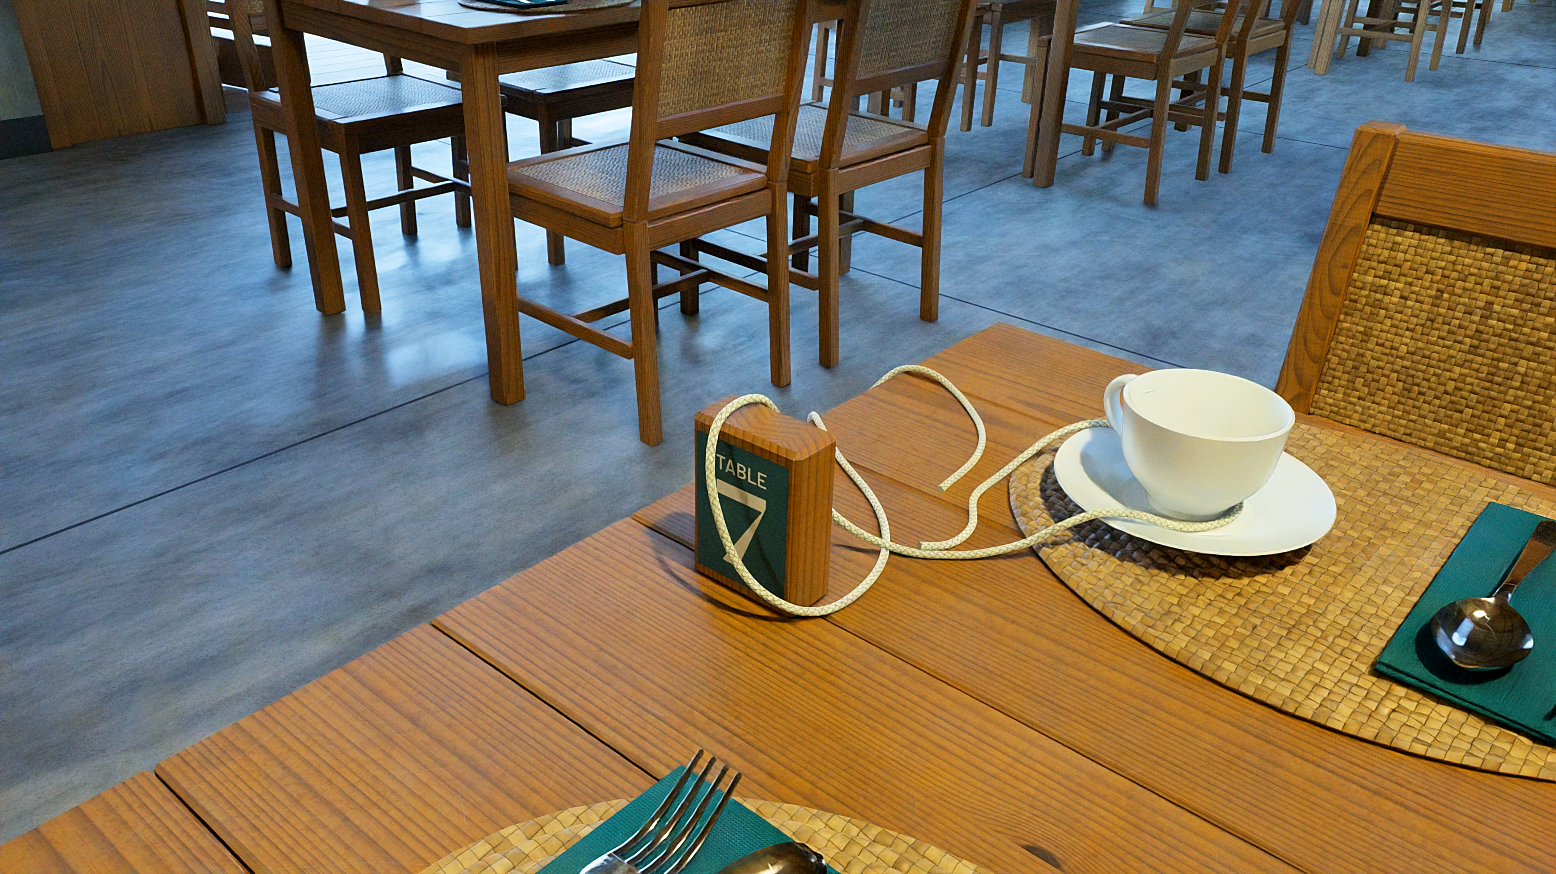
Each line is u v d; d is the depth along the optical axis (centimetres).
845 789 49.3
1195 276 323.9
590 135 443.3
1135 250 342.0
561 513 209.5
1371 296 105.7
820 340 265.0
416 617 182.2
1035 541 63.8
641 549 64.7
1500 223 98.0
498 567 194.4
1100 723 53.3
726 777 49.8
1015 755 51.3
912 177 404.0
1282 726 53.5
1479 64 600.3
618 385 255.7
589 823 46.7
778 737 51.9
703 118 214.6
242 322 280.5
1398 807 49.4
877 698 54.4
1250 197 390.9
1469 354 101.8
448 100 289.4
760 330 284.2
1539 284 97.8
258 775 49.4
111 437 230.0
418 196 310.3
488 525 205.5
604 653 56.7
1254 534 64.1
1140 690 55.3
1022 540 64.0
